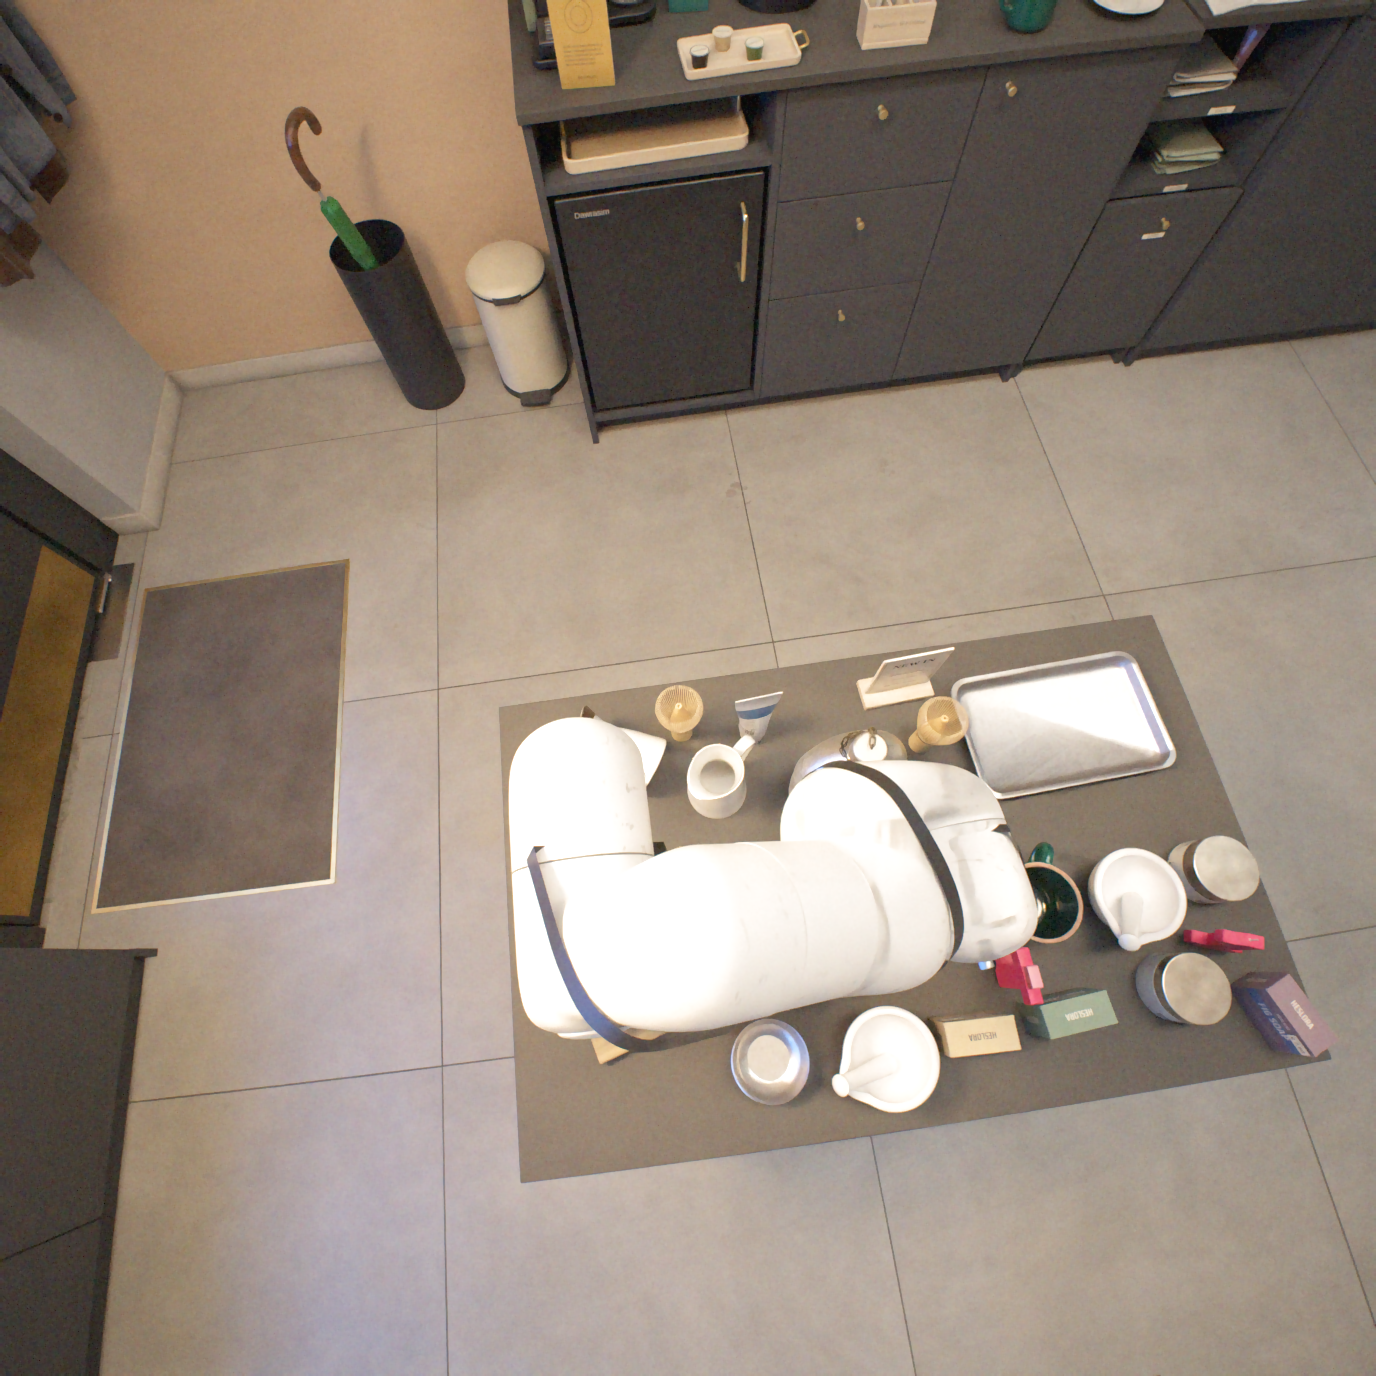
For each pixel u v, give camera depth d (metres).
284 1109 1.466
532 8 1.239
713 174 1.393
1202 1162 1.330
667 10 1.312
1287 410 1.967
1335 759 1.599
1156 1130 1.356
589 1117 0.736
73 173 1.623
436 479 2.051
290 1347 1.310
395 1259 1.355
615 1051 0.744
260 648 1.875
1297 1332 1.219
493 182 1.779
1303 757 1.606
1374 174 1.527
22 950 1.273
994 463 1.957
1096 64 1.263
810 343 1.810
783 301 1.679
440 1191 1.395
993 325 1.826
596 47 1.175
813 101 1.273
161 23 1.392
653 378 1.858
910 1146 1.375
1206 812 0.811
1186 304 1.832
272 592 1.937
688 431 2.061
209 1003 1.554
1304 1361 1.203
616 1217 1.361
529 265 1.805
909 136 1.351
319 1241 1.374
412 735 1.762
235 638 1.891
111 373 1.941
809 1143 0.715
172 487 2.102
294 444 2.134
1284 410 1.968
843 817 0.359
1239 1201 1.302
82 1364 1.248
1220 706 1.663
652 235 1.484
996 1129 1.376
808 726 0.880
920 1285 1.289
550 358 2.030
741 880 0.286
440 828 1.671
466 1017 1.514
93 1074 1.380
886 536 1.891
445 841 1.658
